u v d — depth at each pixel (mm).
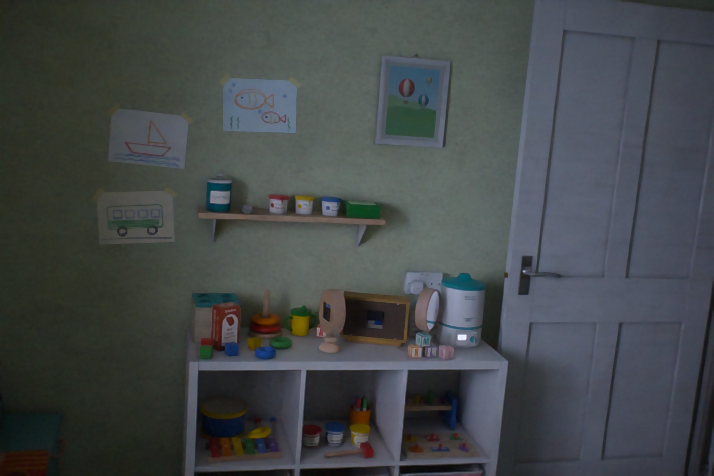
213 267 2969
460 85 3043
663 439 3376
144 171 2852
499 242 3196
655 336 3270
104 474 3025
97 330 2920
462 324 2945
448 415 3159
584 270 3131
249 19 2833
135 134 2821
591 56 2970
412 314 2998
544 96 2938
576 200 3066
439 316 2961
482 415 2990
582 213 3083
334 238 3047
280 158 2947
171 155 2861
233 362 2634
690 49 3067
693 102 3113
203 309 2783
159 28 2775
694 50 3072
